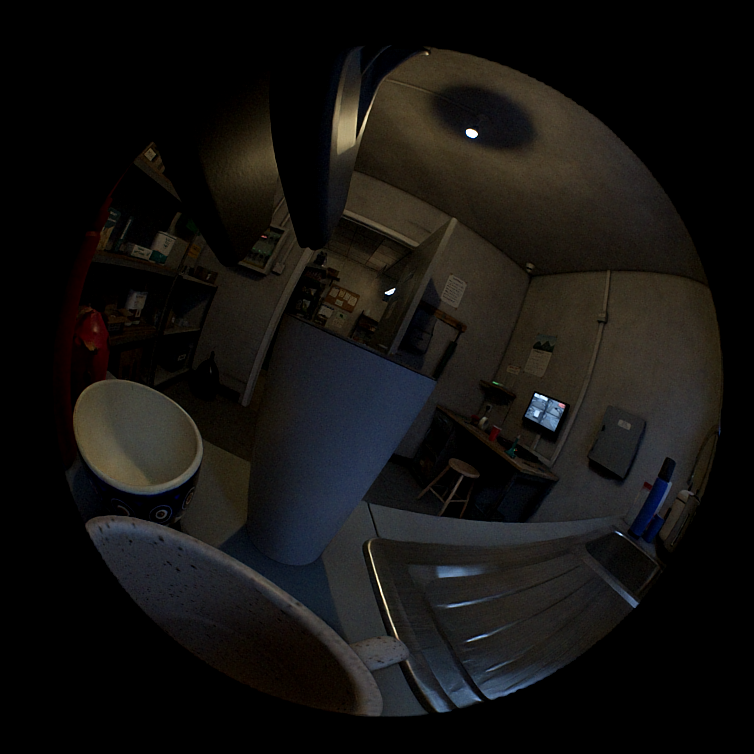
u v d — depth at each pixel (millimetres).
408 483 2400
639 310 1154
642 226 672
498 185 1474
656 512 430
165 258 1017
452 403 2775
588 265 1704
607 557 351
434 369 2651
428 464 2538
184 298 1925
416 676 56
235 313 2115
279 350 115
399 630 102
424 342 2340
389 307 2235
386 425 116
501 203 1700
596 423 1410
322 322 6811
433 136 1181
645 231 681
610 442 1166
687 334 602
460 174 1564
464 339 2659
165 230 1041
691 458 400
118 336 731
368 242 5488
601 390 1451
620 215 807
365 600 128
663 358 880
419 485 2451
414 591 149
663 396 839
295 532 123
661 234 510
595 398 1490
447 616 129
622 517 539
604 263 1478
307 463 111
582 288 1858
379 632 99
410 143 1359
